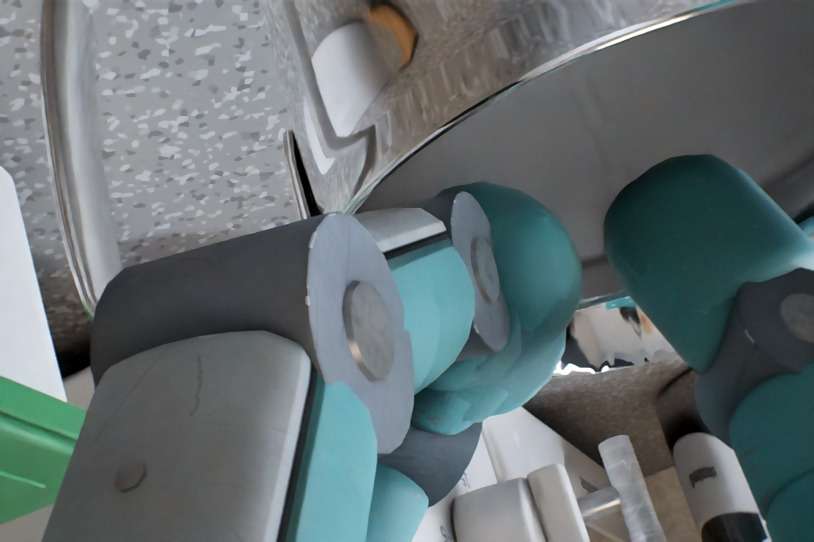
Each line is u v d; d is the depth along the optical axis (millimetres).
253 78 275
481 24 122
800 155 192
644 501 414
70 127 180
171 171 299
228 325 78
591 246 204
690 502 575
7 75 248
